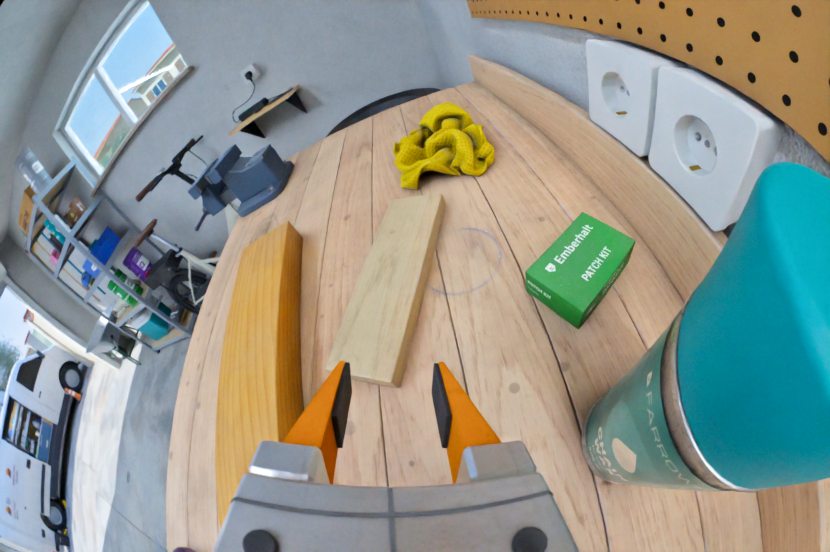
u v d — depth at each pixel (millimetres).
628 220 226
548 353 194
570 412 165
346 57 1112
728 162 86
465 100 505
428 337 235
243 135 1309
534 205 280
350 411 218
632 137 171
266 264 316
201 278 1633
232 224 1350
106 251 1233
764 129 54
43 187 631
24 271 1033
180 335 1874
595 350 181
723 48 57
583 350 185
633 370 92
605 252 191
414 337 239
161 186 1367
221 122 1206
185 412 278
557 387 178
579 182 278
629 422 78
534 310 217
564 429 160
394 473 178
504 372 197
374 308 247
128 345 2577
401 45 1105
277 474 52
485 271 253
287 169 560
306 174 533
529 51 335
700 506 87
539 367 190
